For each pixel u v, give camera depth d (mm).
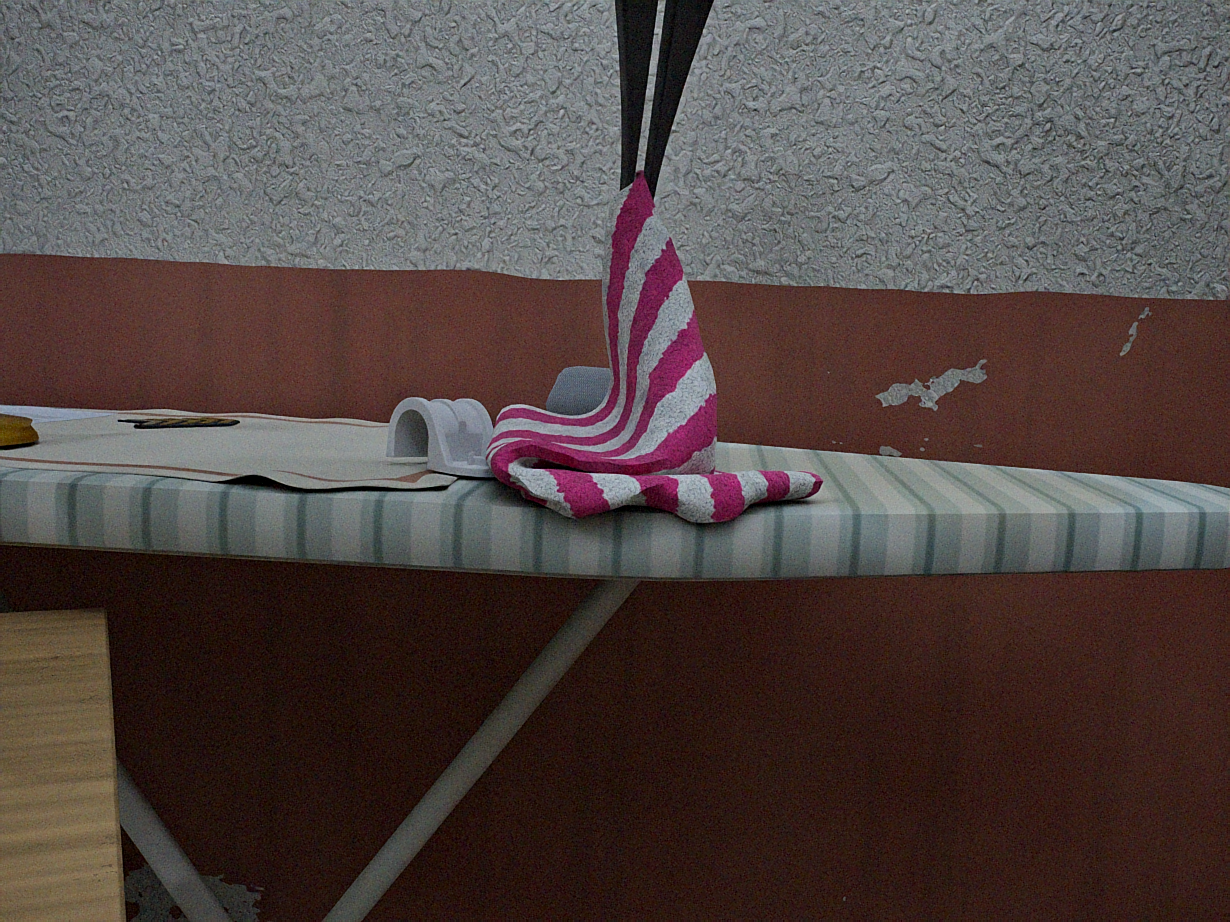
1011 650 960
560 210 948
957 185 920
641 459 598
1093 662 956
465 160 950
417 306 967
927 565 626
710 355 952
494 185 950
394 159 954
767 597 972
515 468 585
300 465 683
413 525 595
